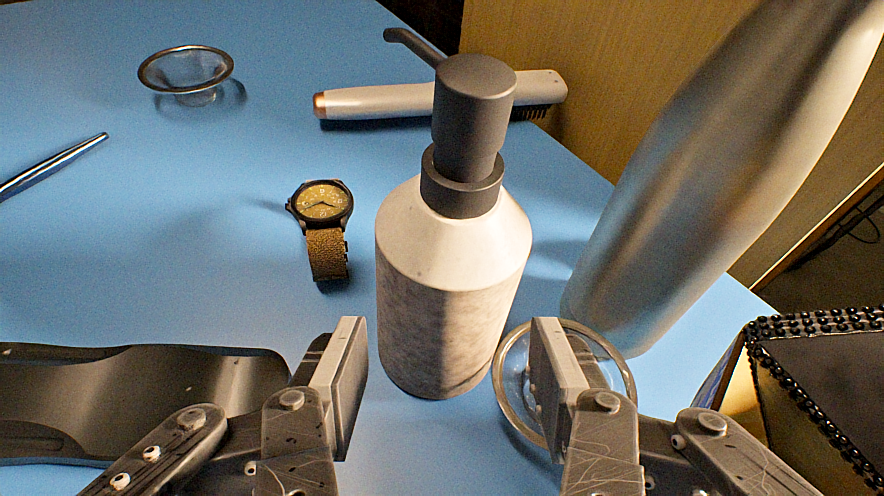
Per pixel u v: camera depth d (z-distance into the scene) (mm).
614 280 252
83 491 76
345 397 112
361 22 577
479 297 197
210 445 88
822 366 165
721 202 191
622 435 87
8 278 313
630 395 260
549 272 351
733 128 174
